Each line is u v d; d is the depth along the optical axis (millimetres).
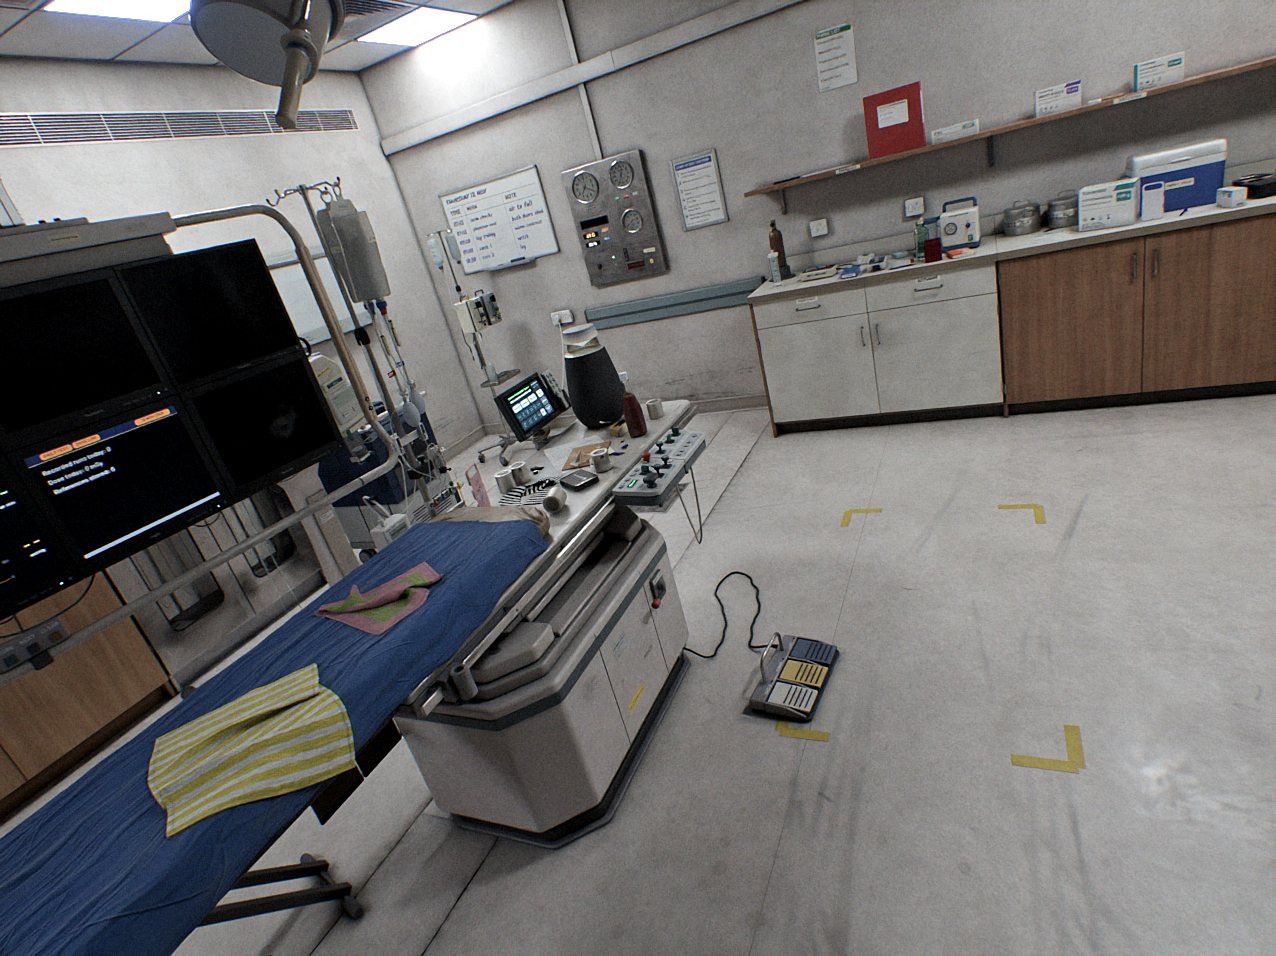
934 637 2354
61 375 1844
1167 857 1531
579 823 1975
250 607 3614
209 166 4060
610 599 2069
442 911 1862
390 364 2073
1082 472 3084
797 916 1614
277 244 4421
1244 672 1919
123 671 3084
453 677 1447
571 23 4335
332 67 4790
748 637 2606
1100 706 1934
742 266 4574
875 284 3744
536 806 1854
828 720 2135
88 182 3508
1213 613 2142
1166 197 3287
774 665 2348
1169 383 3405
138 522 1991
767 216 4373
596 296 5099
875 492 3393
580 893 1808
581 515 2038
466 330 4927
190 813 1111
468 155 5013
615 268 4890
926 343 3772
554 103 4598
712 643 2627
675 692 2419
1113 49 3389
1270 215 2988
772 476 3861
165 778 1218
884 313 3791
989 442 3577
